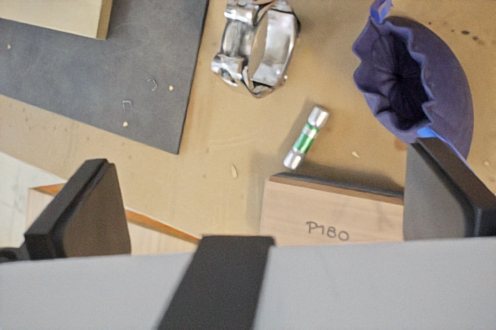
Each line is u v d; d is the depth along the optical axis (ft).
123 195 1.547
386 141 1.143
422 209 0.371
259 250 0.186
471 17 1.039
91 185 0.366
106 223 0.384
